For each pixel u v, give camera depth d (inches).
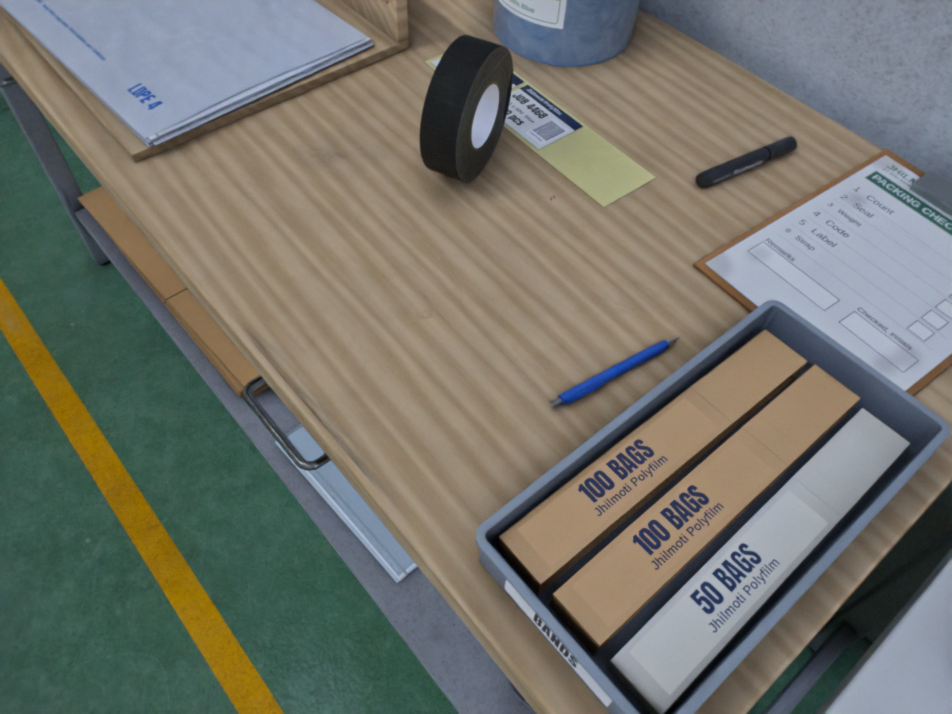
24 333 69.89
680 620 20.68
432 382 25.92
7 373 67.26
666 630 20.51
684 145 34.16
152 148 31.97
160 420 65.06
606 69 37.44
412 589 49.73
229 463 62.88
